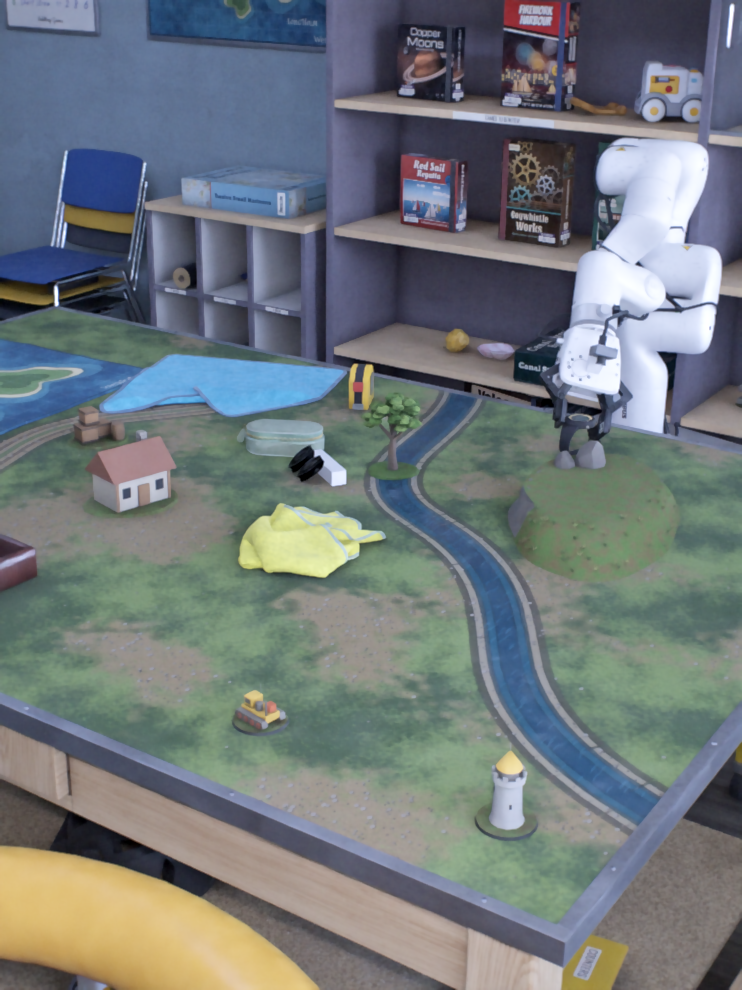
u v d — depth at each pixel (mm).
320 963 2109
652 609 1731
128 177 4841
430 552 1879
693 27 3656
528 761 1414
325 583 1787
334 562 1814
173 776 1379
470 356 4123
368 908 1373
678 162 2431
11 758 1600
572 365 2226
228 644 1634
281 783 1372
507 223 3907
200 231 4297
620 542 1847
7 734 1589
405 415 2093
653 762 1415
